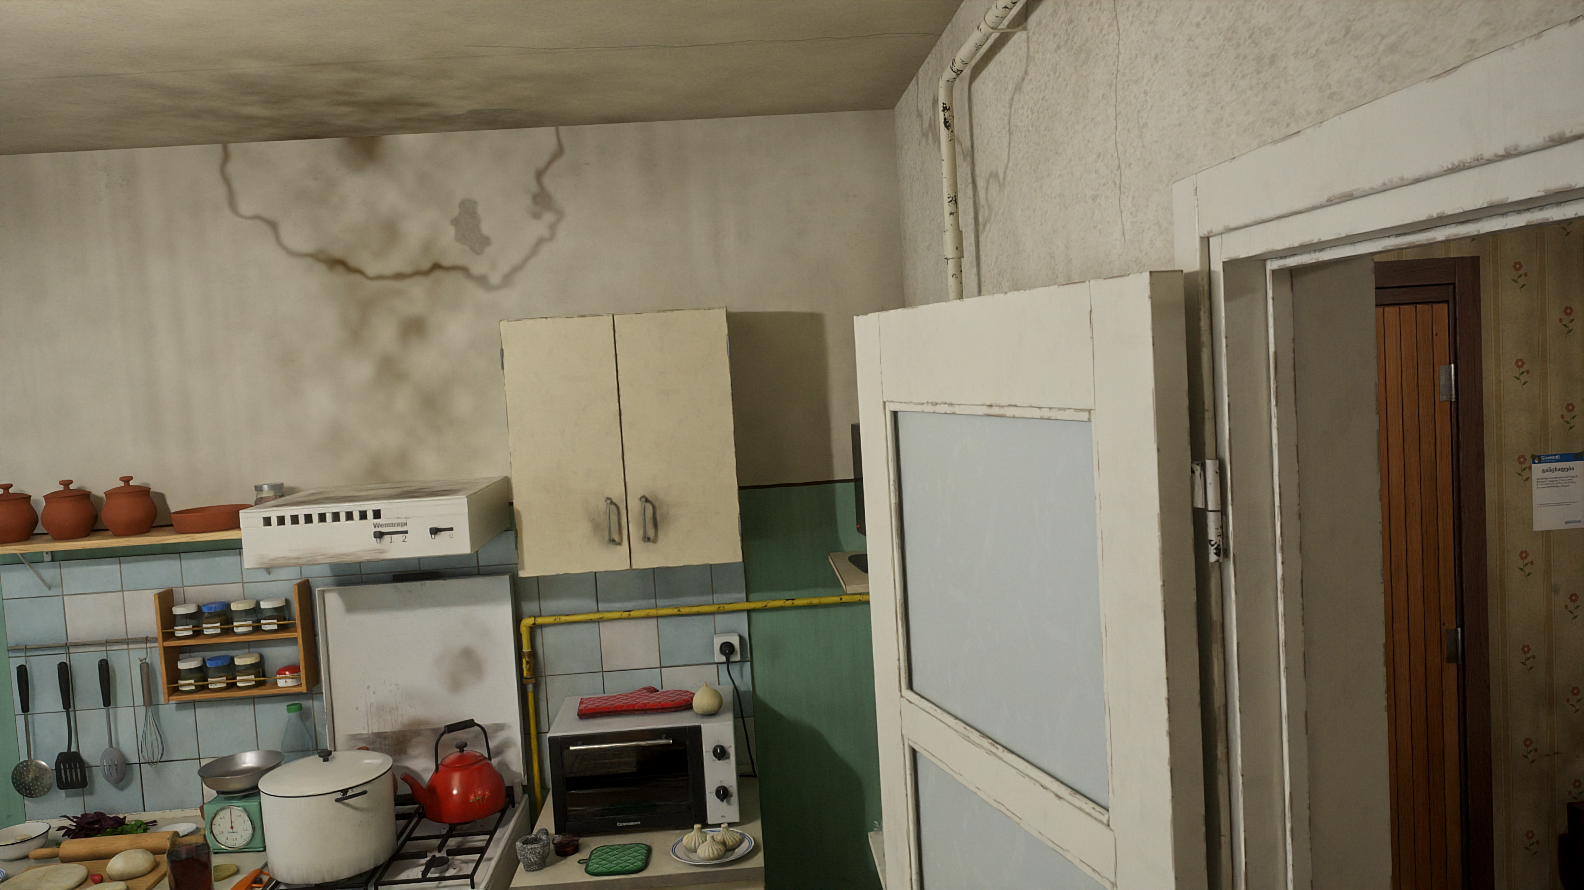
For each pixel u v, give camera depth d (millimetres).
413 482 3043
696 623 3120
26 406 3008
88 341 3006
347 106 2677
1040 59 1682
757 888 2592
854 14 2201
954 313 1535
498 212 3038
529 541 2794
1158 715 1170
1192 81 1156
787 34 2309
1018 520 1451
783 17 2193
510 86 2586
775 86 2739
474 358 3058
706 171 3059
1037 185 1740
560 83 2586
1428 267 3158
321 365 3039
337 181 3013
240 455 3043
